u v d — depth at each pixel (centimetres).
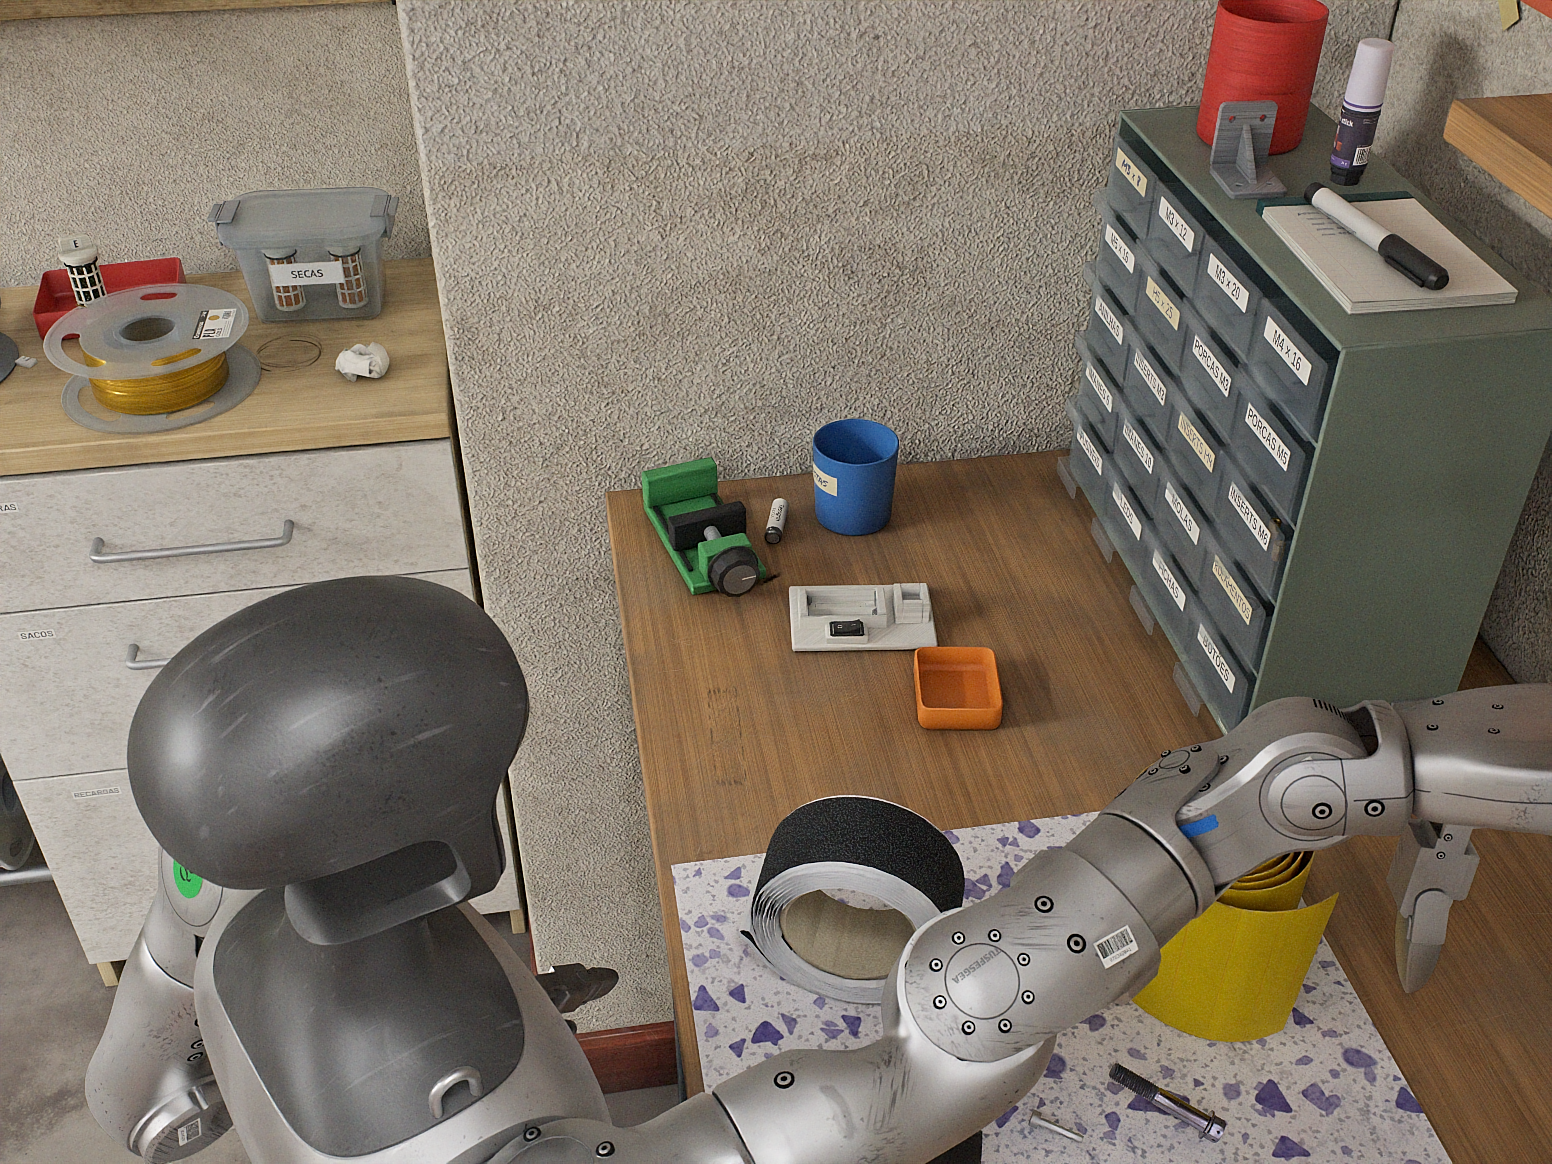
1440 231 99.1
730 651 117.8
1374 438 92.7
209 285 179.2
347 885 61.9
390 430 156.9
